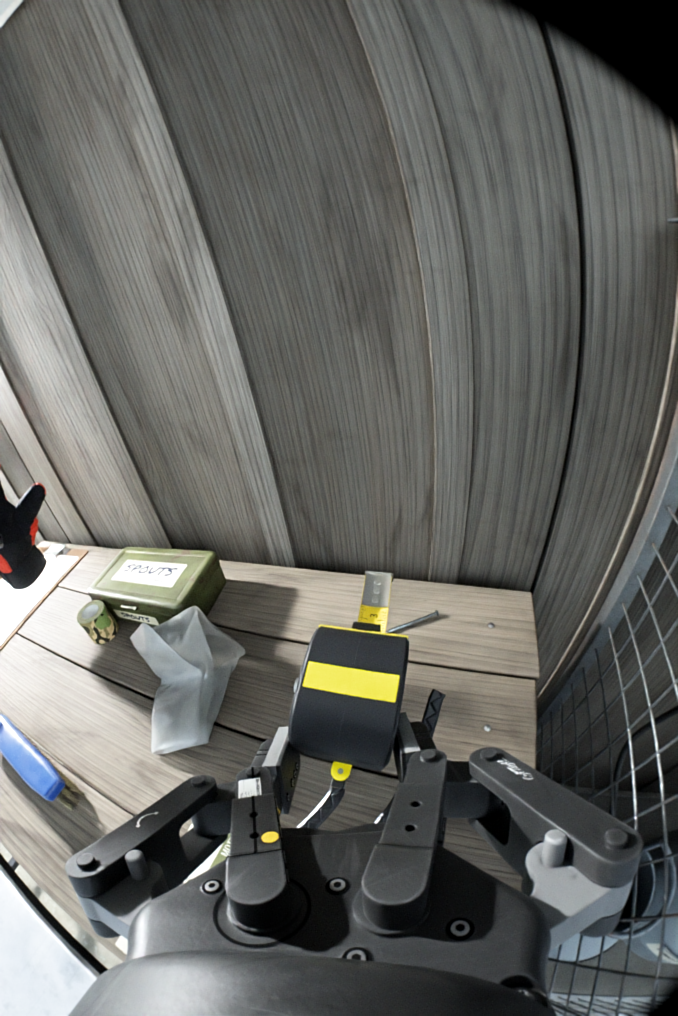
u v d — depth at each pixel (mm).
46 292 429
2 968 226
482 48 84
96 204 317
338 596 486
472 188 180
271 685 410
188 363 436
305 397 401
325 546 541
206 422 489
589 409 246
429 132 158
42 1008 190
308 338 351
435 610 408
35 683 515
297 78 161
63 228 353
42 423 649
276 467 488
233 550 644
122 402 528
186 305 380
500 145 141
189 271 342
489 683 319
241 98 190
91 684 485
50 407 608
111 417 550
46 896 816
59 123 242
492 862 194
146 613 521
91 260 377
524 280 211
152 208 304
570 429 277
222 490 561
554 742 573
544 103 95
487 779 75
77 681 497
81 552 799
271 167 236
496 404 299
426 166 181
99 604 544
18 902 297
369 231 248
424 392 332
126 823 90
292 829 80
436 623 401
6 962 232
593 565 335
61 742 417
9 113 234
